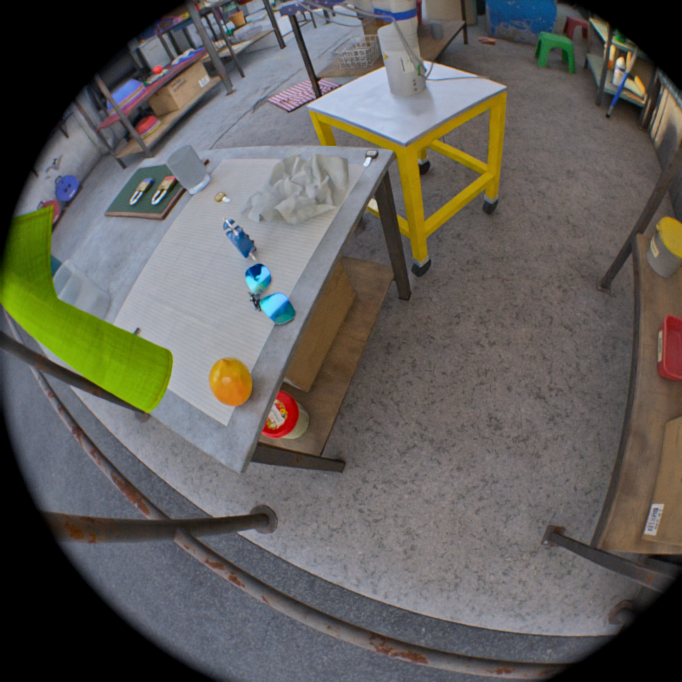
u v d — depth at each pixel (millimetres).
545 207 1183
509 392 947
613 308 983
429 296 1107
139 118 2307
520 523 793
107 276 642
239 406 456
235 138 1754
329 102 775
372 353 1062
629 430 567
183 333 523
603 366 919
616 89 1301
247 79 2244
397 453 933
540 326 1007
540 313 1023
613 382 893
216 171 700
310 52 2279
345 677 641
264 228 582
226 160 712
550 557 730
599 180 1208
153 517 519
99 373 218
